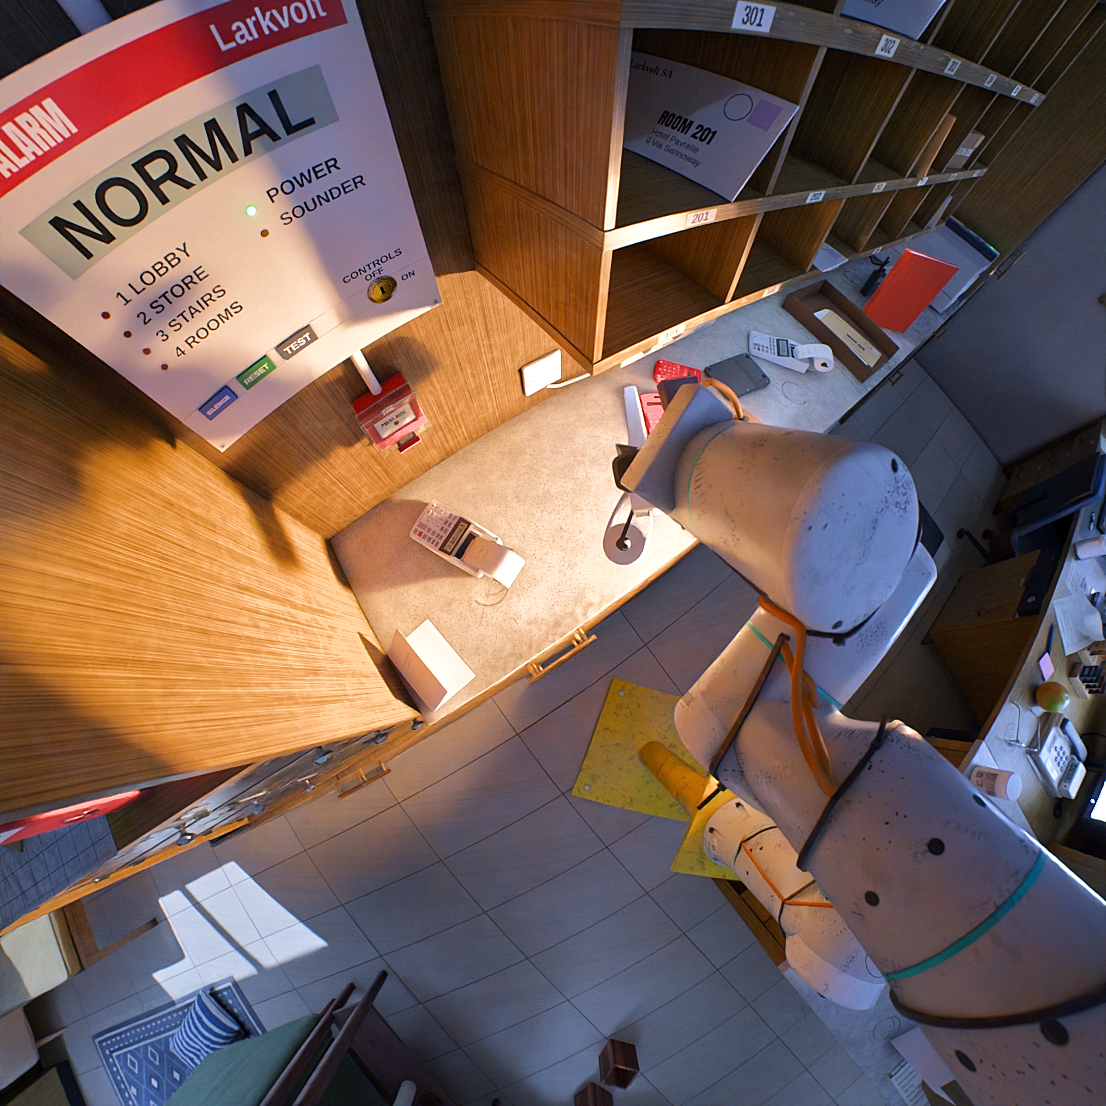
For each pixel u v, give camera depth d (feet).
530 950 3.836
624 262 1.484
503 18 0.460
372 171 0.769
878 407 6.401
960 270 2.858
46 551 0.478
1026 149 1.997
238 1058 2.317
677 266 1.470
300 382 1.245
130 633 0.628
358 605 2.431
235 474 1.583
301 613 1.625
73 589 0.515
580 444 2.756
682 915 3.956
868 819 0.426
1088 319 3.249
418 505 2.645
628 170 0.927
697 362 2.986
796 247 1.456
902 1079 1.359
